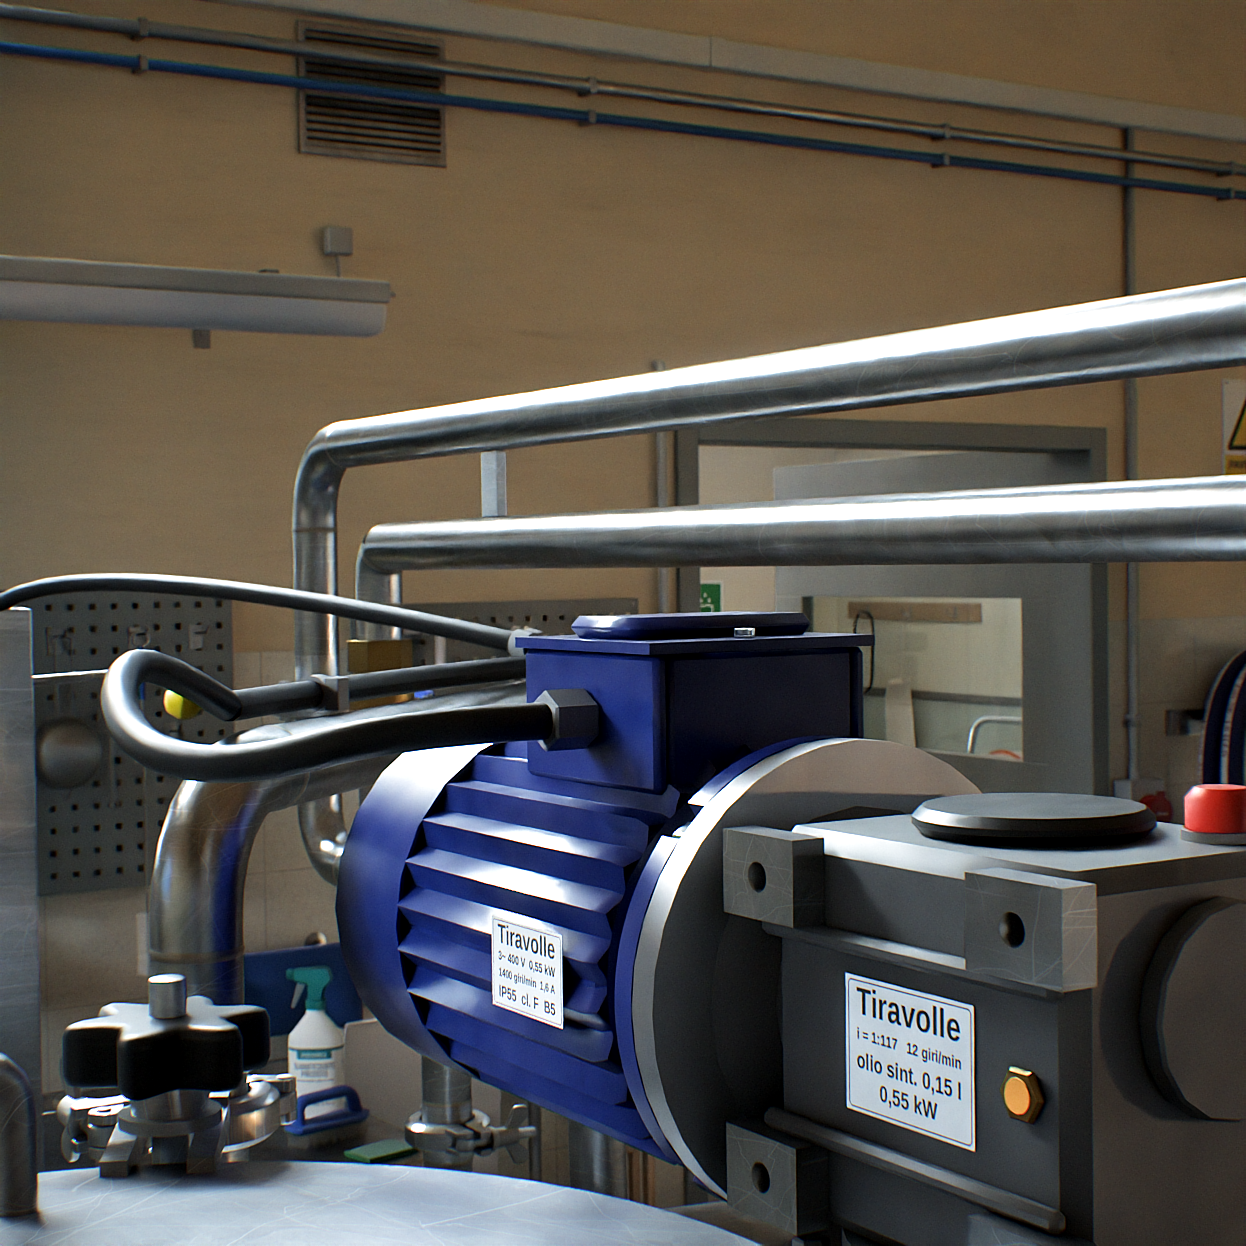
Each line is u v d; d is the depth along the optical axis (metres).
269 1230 0.516
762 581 9.399
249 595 1.480
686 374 1.238
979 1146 0.560
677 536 1.243
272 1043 3.731
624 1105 0.696
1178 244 4.918
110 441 3.553
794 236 4.318
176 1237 0.510
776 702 0.730
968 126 4.565
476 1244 0.514
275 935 3.730
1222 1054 0.545
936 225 4.521
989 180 4.600
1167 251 4.899
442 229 3.883
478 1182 0.590
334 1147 3.366
